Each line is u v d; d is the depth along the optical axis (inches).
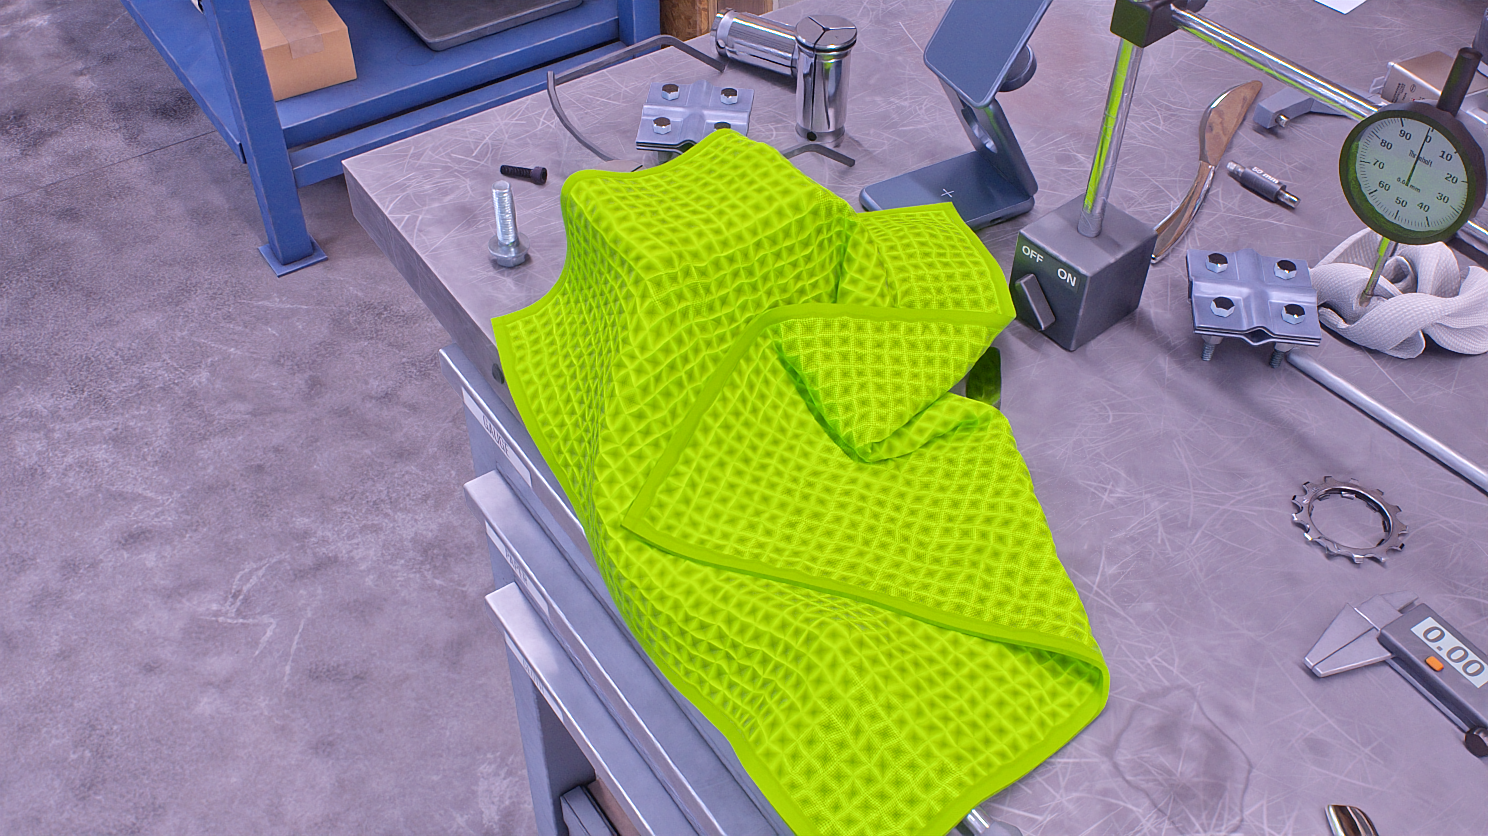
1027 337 31.34
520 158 35.56
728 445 28.08
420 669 67.46
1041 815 23.42
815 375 28.56
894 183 34.48
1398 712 24.88
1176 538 27.49
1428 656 24.99
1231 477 28.60
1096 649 24.83
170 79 100.97
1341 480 28.59
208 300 85.02
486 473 42.30
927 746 23.53
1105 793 23.71
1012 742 24.00
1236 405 30.00
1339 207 34.71
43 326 83.24
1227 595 26.57
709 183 29.27
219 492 74.73
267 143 81.32
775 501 27.66
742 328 28.69
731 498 27.63
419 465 76.25
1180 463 28.84
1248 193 35.04
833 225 29.32
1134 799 23.64
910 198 34.09
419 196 34.44
